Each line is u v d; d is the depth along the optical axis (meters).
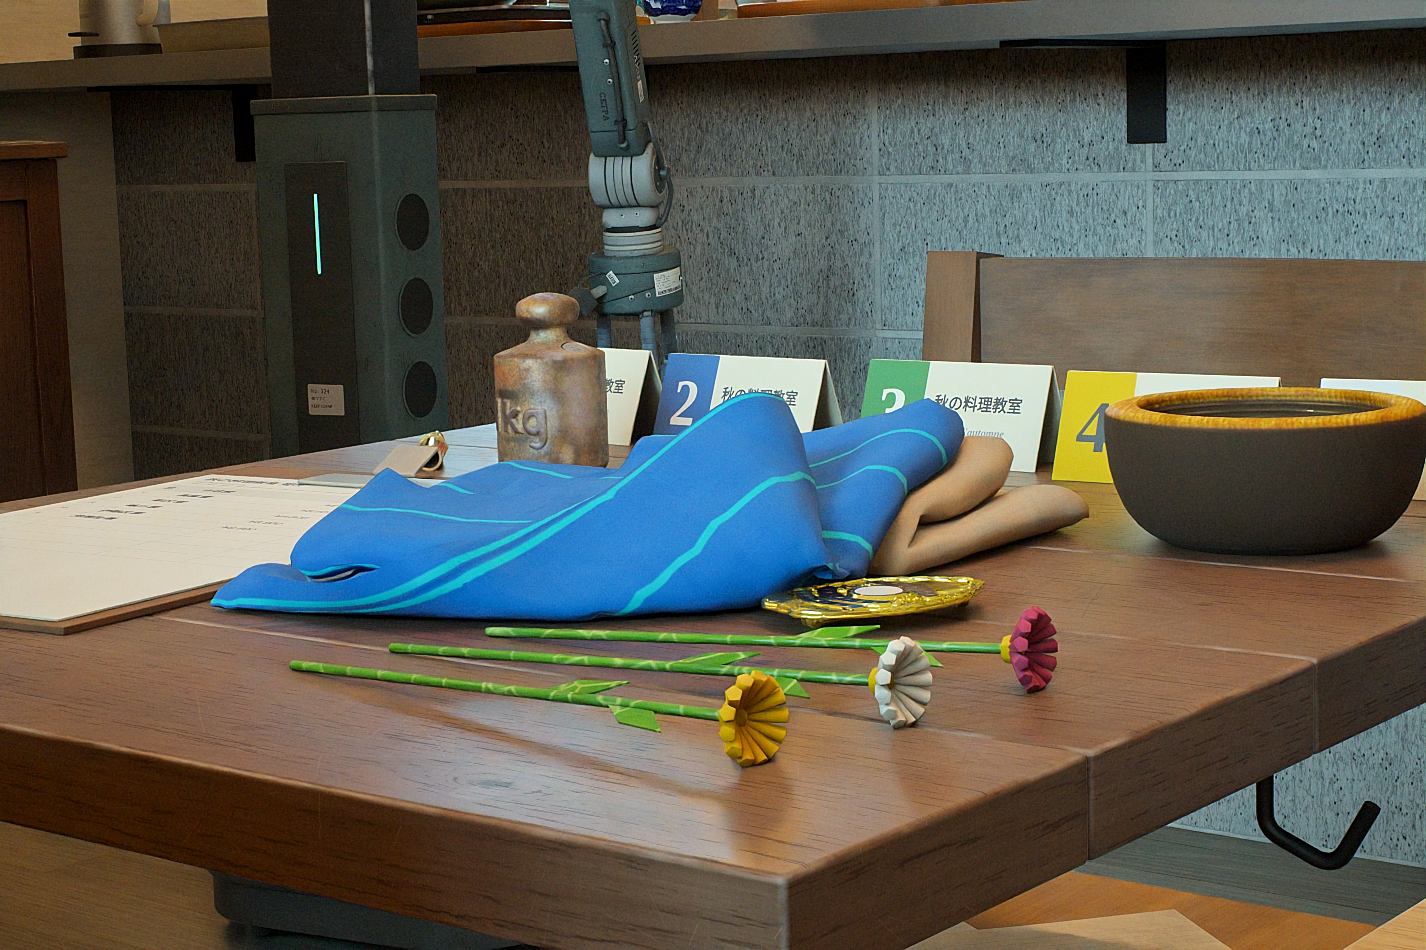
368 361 2.684
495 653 0.791
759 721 0.670
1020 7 2.806
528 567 0.857
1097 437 1.147
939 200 3.295
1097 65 3.129
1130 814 0.686
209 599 0.923
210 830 0.686
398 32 2.690
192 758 0.690
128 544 1.028
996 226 3.247
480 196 3.790
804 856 0.580
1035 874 0.649
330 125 2.666
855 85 3.353
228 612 0.898
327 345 2.703
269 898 2.788
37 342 3.679
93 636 0.862
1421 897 2.889
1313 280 1.387
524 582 0.854
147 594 0.915
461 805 0.633
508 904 0.619
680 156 3.548
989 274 1.497
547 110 3.688
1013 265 1.489
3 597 0.918
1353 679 0.790
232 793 0.678
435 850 0.633
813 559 0.853
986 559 0.957
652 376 1.337
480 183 3.787
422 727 0.717
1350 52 2.927
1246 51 3.006
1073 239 3.181
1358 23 2.637
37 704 0.761
